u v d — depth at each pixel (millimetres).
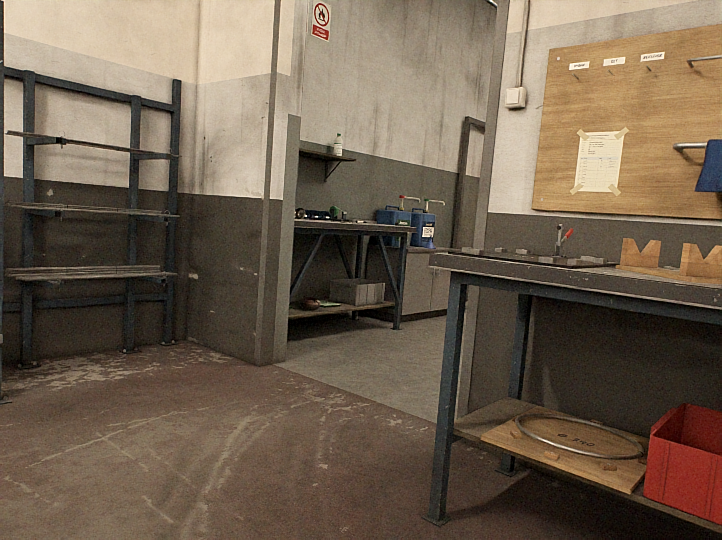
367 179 5023
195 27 3560
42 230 3028
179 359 3304
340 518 1723
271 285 3268
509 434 1686
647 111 1863
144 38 3321
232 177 3398
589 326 2023
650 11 1869
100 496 1749
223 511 1713
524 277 1475
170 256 3570
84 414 2381
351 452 2201
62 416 2344
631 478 1454
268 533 1616
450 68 5809
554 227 2097
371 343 4098
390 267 4494
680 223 1826
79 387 2705
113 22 3176
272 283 3272
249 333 3331
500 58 2219
